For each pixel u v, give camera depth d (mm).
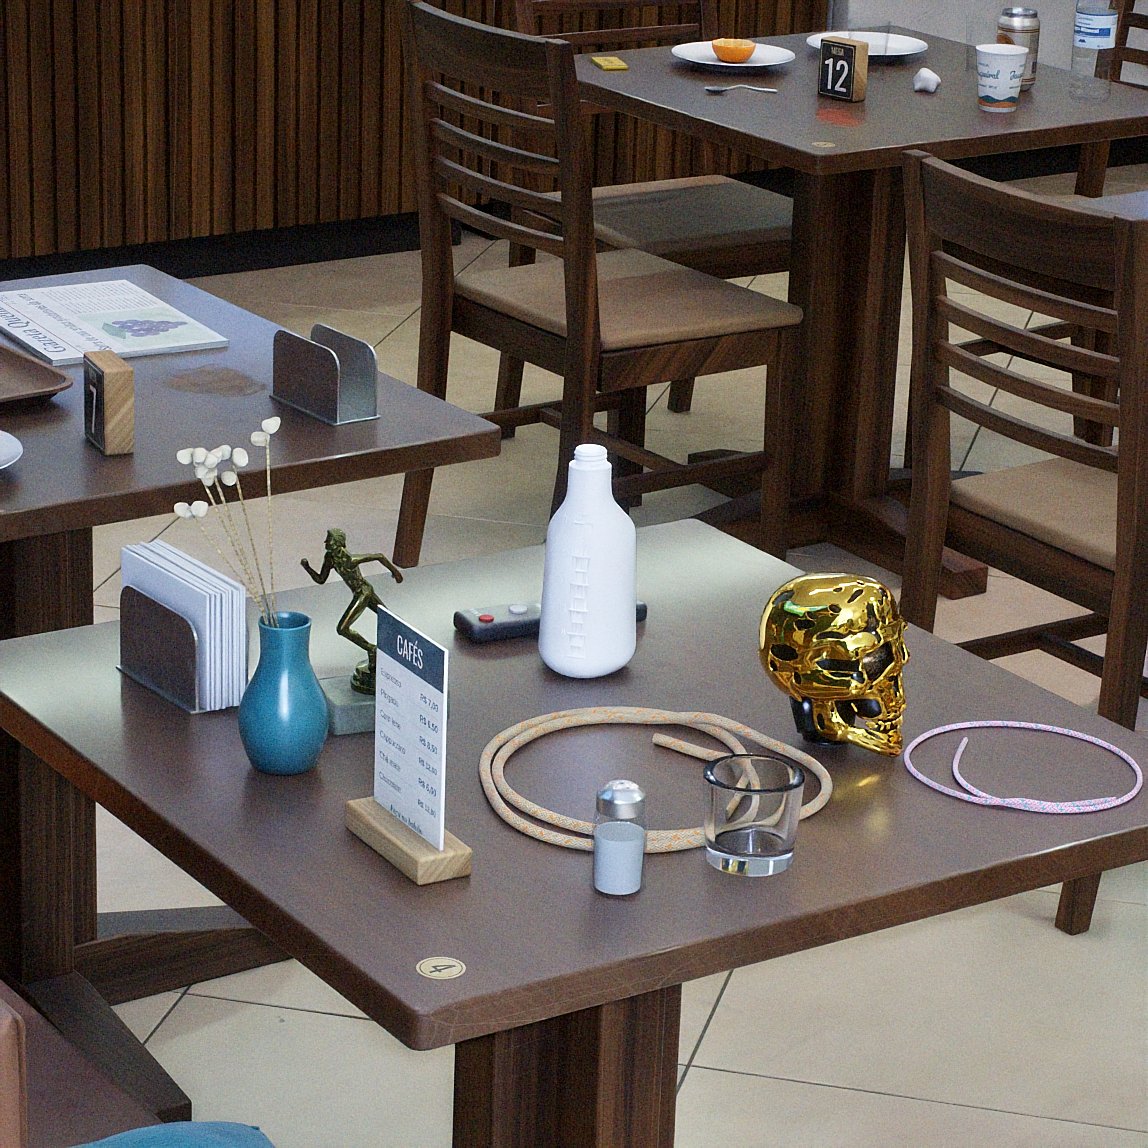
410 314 6848
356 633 2721
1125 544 4047
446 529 5572
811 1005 3974
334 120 7074
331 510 5643
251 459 3405
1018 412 6335
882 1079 3806
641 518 5664
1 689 2790
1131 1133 3710
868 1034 3909
